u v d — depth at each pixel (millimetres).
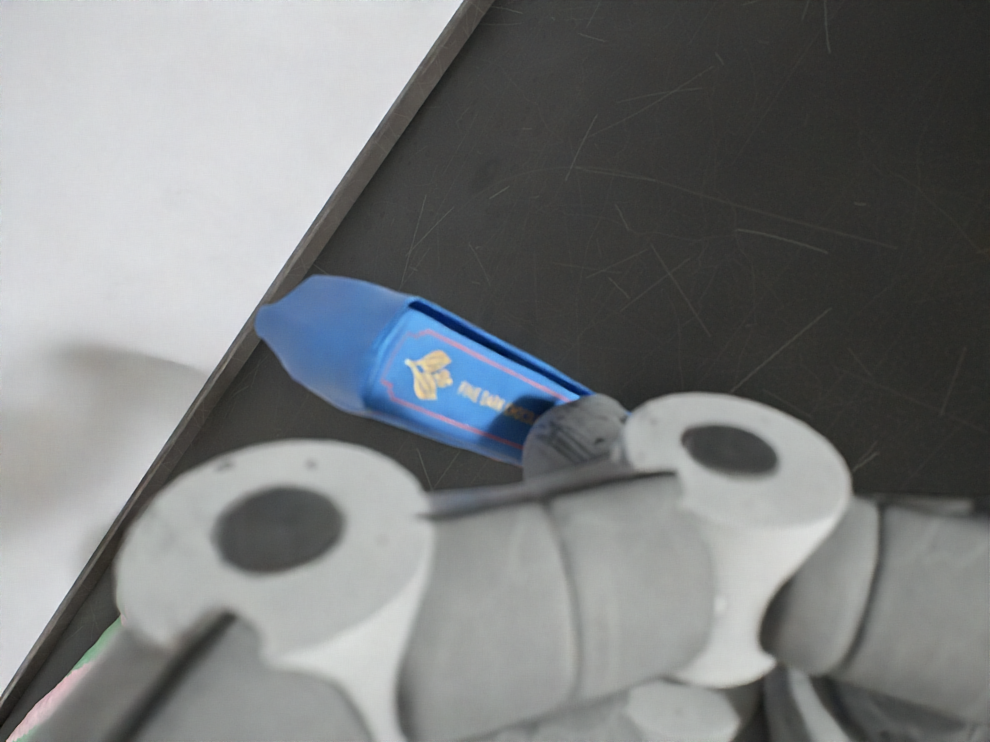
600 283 222
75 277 289
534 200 251
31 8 225
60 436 334
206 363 351
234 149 290
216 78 269
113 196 277
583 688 54
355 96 302
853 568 55
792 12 202
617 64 243
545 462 118
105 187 273
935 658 54
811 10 199
